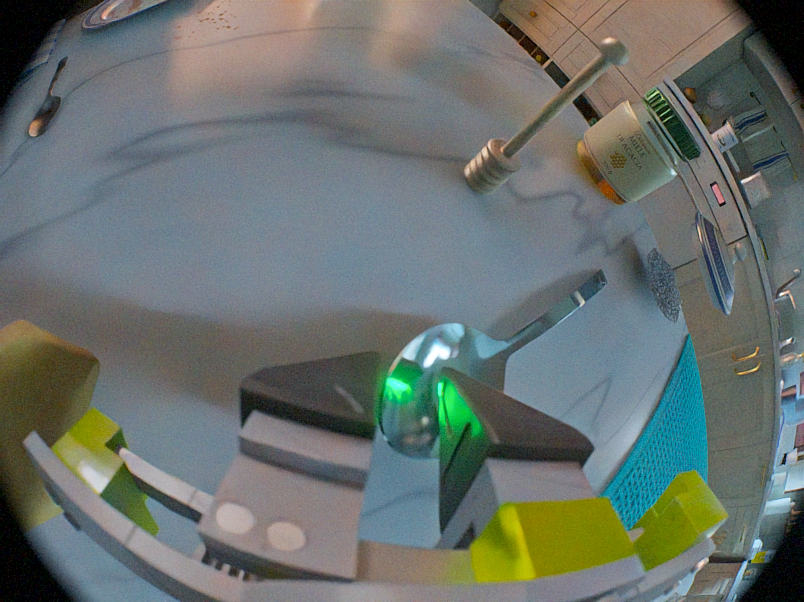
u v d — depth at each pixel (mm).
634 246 227
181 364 92
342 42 165
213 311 101
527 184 184
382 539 100
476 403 77
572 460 59
